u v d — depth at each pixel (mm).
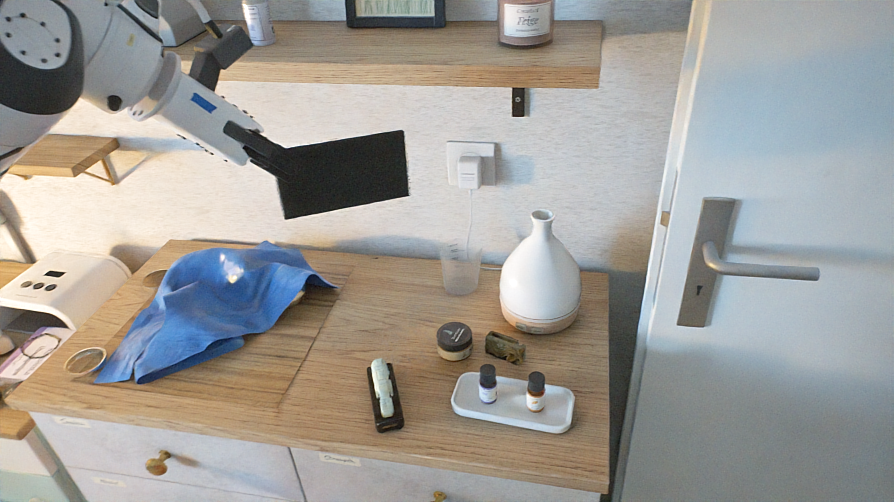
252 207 1233
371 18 918
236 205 1238
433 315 1054
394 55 815
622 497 1221
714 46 708
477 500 878
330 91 1049
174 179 1232
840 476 1063
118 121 1178
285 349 1004
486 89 990
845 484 1071
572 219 1097
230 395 930
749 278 875
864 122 724
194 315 1013
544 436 838
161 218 1301
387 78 799
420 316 1053
